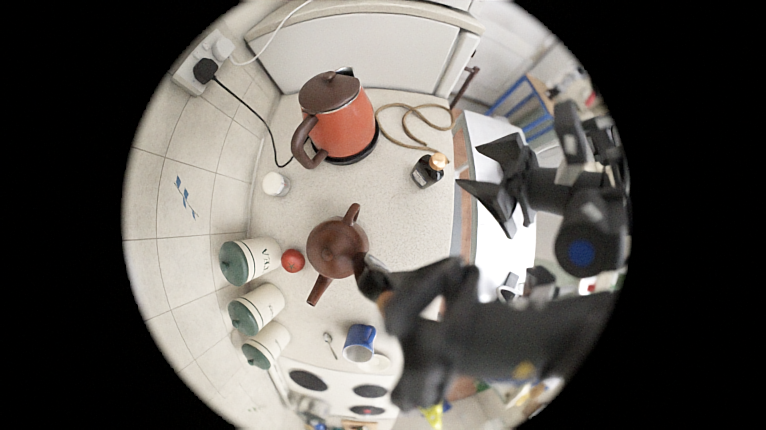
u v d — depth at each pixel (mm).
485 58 729
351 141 307
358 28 187
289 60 262
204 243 223
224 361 172
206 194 225
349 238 288
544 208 115
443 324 53
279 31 150
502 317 55
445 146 403
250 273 257
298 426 286
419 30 180
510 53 532
